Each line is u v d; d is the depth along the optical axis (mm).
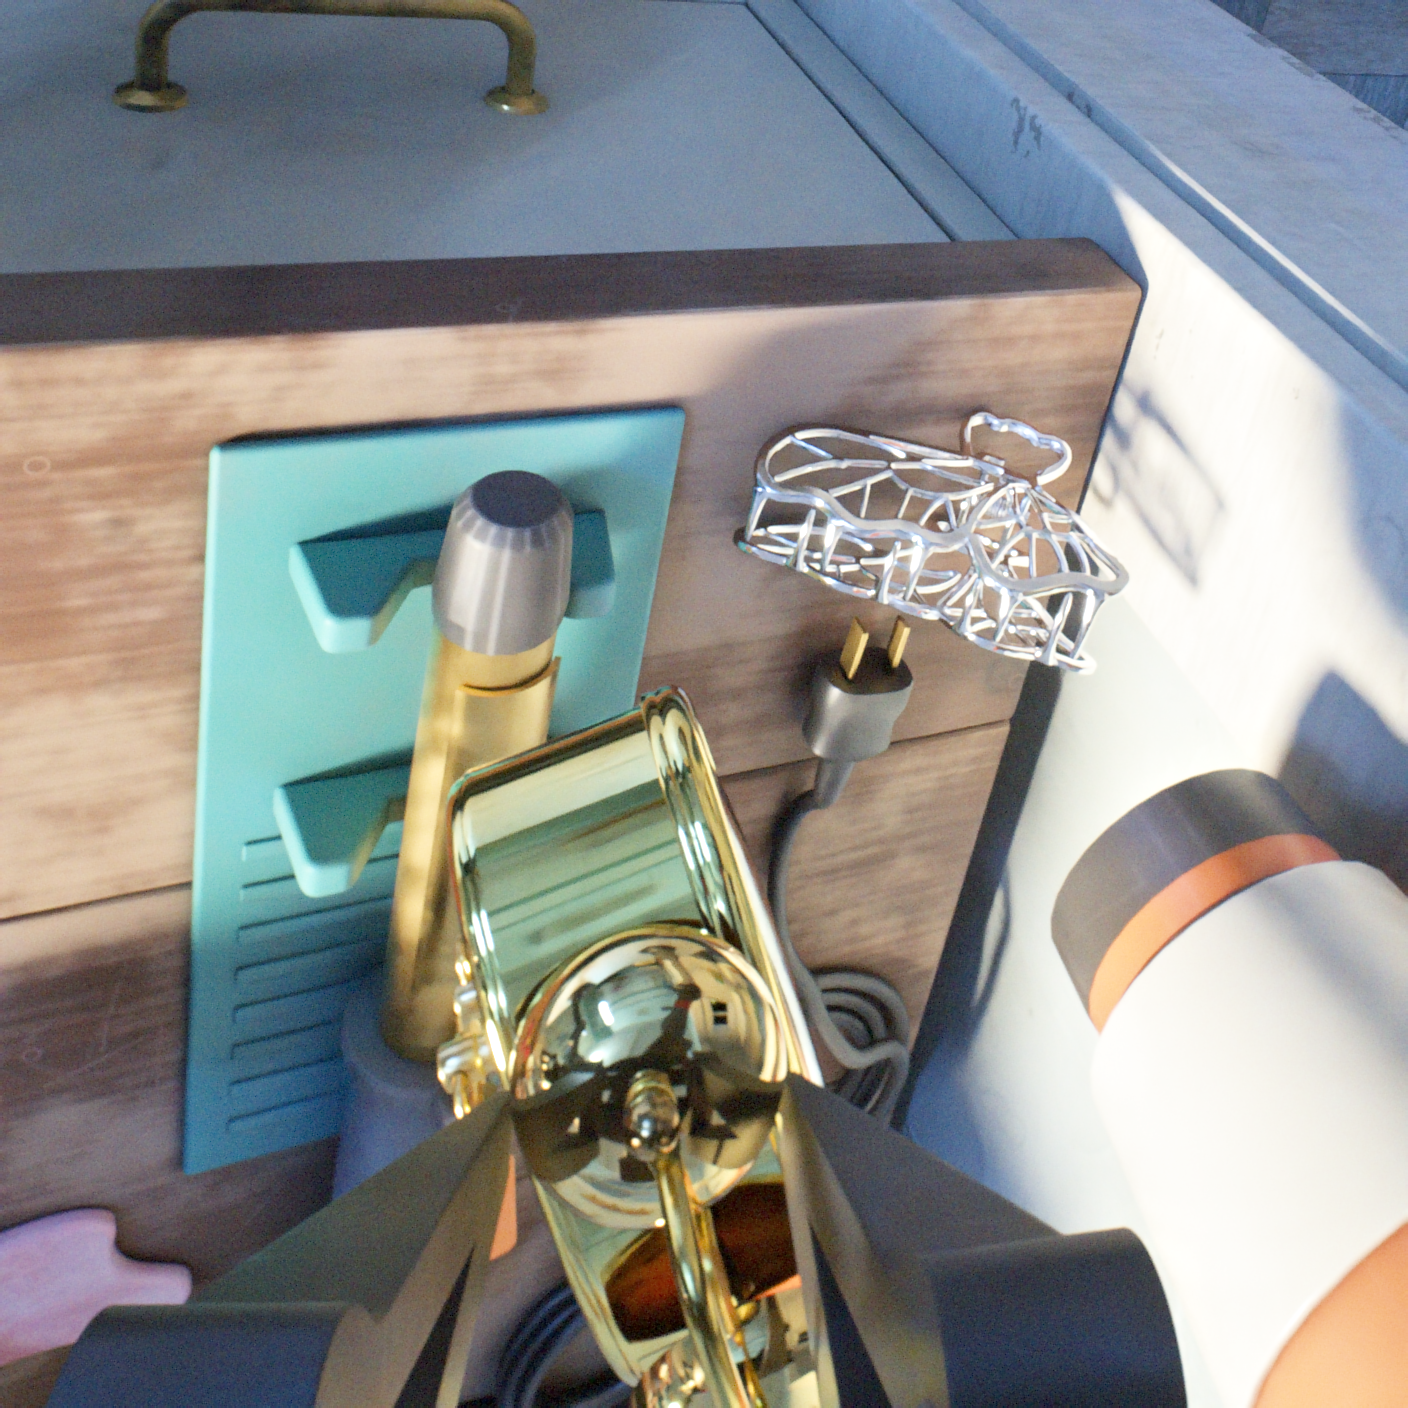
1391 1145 257
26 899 355
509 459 352
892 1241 151
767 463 375
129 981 378
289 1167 431
